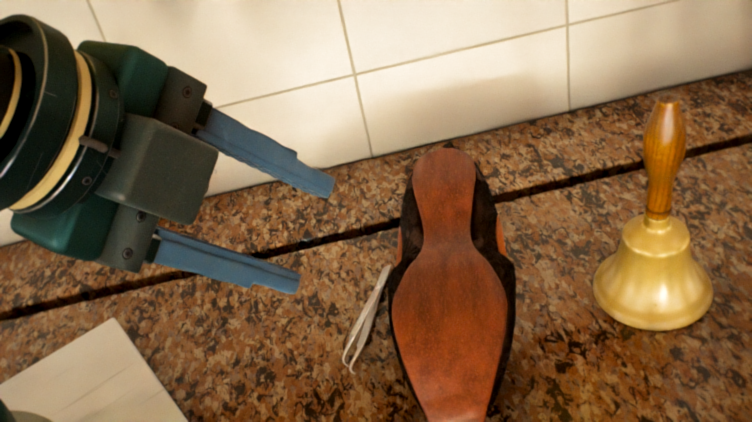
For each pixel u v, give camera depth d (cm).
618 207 61.6
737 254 55.2
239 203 71.9
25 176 24.4
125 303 63.6
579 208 62.4
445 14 66.3
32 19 25.5
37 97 23.9
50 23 61.8
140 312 62.4
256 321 59.1
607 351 50.6
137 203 26.7
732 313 51.1
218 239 68.1
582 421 46.8
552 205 63.4
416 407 50.0
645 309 51.3
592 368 49.8
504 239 61.2
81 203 27.3
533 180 66.4
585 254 58.2
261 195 72.3
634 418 46.3
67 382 55.4
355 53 67.3
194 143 28.0
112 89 26.8
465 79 70.5
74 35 62.7
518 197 66.6
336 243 64.8
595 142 69.1
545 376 50.0
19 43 26.6
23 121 30.2
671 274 50.2
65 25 62.0
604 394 48.1
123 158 26.6
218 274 34.6
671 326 50.8
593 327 52.5
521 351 52.0
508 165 68.8
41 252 71.6
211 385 54.8
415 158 72.4
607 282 53.6
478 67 69.9
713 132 67.1
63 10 61.3
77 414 52.8
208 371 55.9
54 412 53.3
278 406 52.2
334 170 73.3
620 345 50.8
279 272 37.8
